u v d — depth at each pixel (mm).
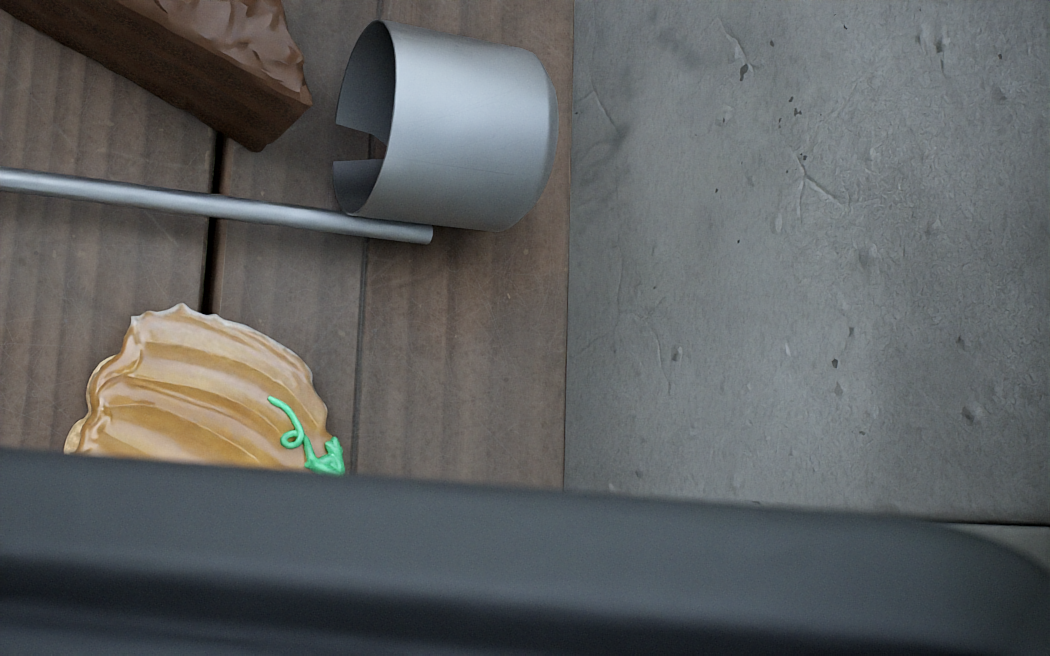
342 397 430
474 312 455
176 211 403
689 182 562
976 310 397
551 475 454
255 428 406
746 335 508
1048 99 381
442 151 393
